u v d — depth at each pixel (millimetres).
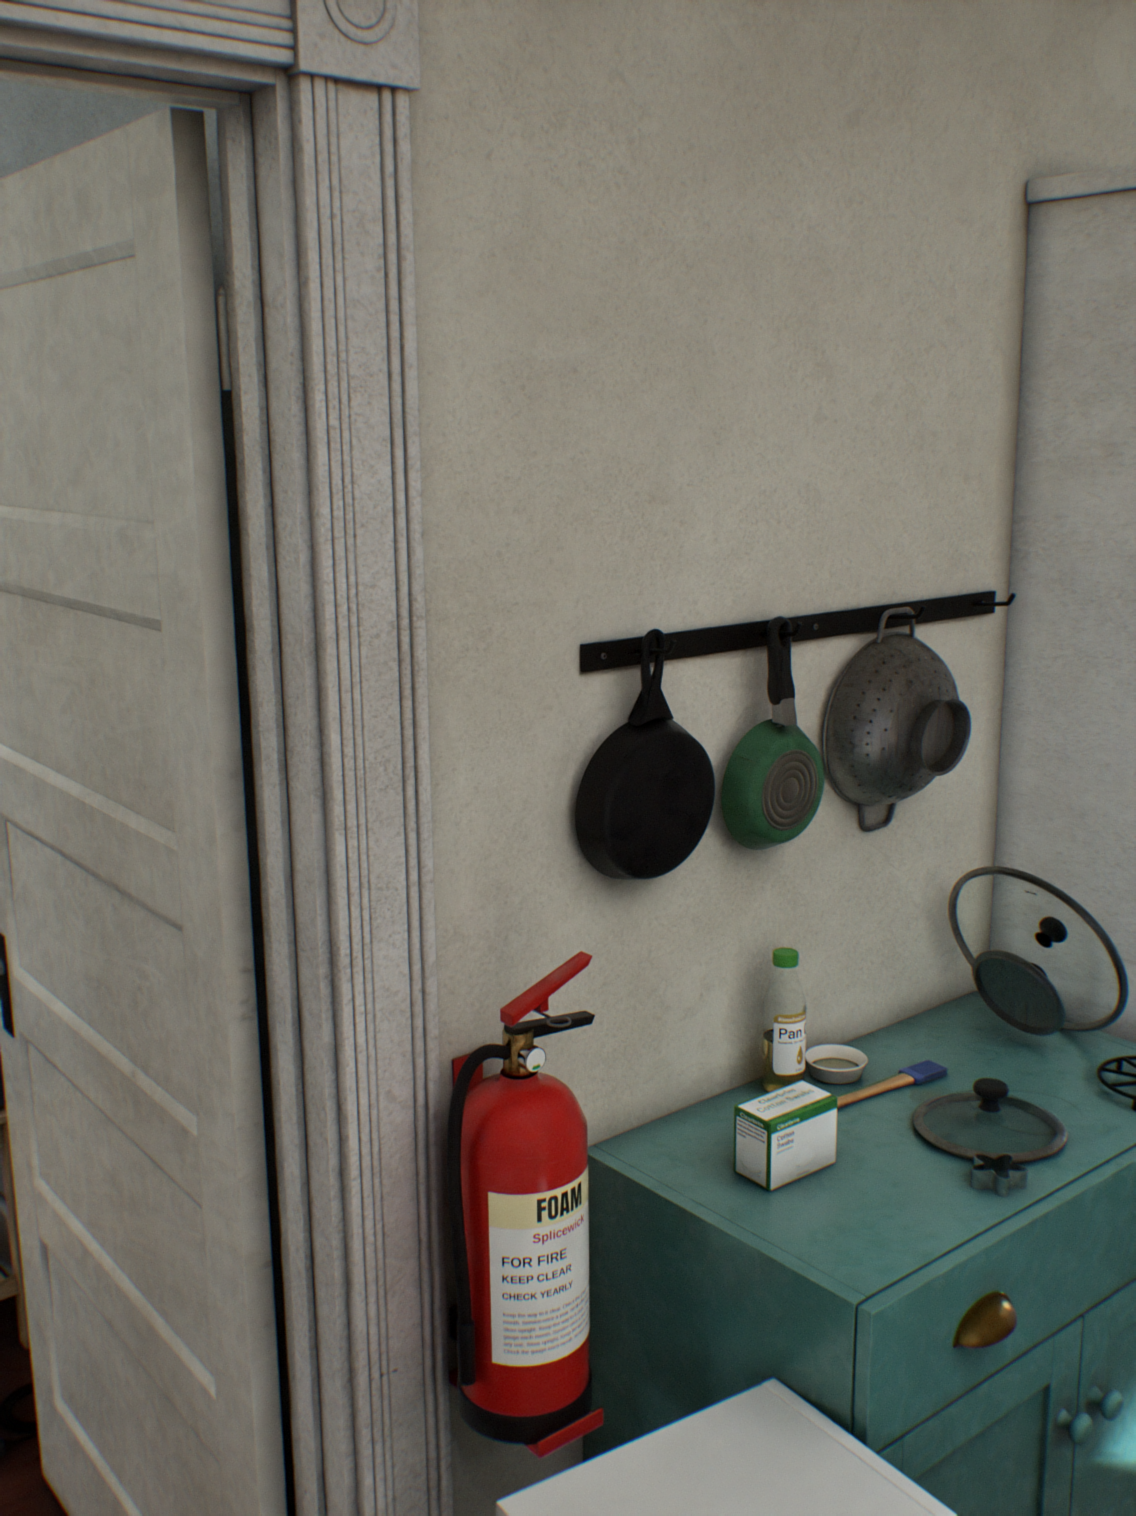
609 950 1785
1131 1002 2126
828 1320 1514
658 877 1818
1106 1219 1747
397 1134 1606
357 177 1394
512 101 1506
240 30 1294
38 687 1999
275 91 1346
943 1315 1553
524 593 1616
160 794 1702
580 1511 1385
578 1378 1627
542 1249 1562
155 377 1530
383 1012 1568
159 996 1796
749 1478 1433
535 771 1667
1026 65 2017
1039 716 2175
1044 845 2200
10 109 2283
